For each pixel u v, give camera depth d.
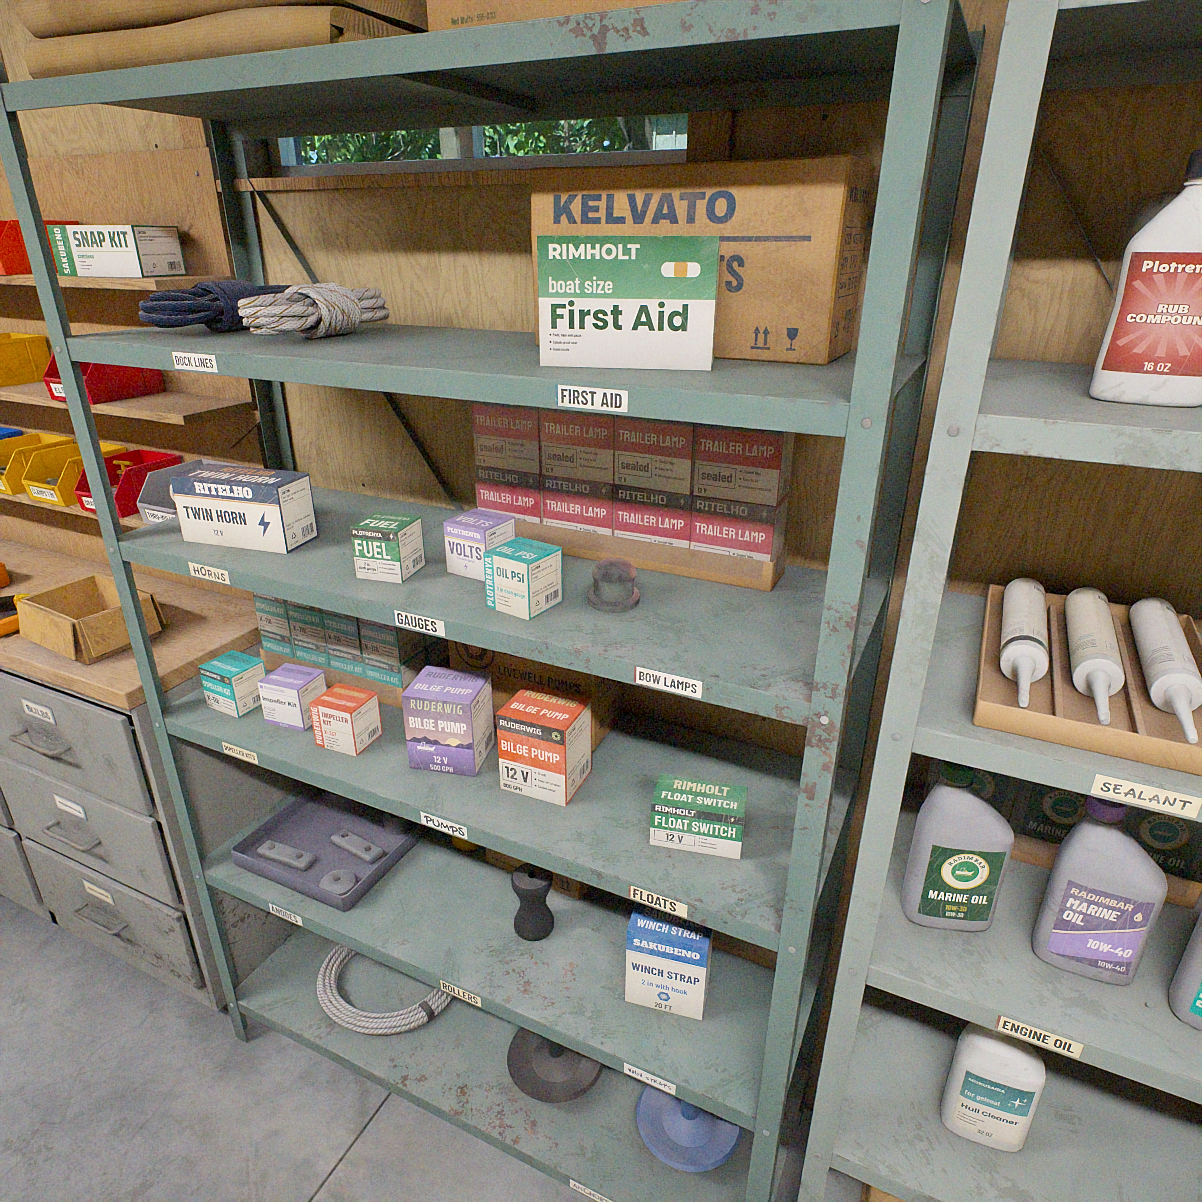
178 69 0.928
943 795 0.959
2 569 1.896
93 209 1.597
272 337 1.209
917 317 1.040
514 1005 1.335
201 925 1.734
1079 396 0.776
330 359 0.996
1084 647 0.893
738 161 0.913
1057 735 0.799
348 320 1.200
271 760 1.365
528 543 1.093
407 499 1.542
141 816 1.618
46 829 1.751
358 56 0.826
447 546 1.190
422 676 1.326
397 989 1.798
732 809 1.121
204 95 1.128
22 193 1.114
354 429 1.535
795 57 0.879
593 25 0.718
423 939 1.460
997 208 0.636
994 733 0.820
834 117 1.005
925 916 1.017
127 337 1.204
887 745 0.851
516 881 1.422
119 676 1.524
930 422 1.087
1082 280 0.956
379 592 1.141
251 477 1.278
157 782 1.566
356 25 0.898
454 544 1.181
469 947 1.444
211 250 1.503
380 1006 1.759
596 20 0.715
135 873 1.711
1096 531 1.049
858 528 0.779
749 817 1.220
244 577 1.216
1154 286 0.700
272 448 1.616
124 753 1.540
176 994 1.937
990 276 0.655
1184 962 0.899
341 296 1.183
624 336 0.917
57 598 1.675
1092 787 0.775
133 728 1.849
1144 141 0.886
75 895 1.894
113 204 1.568
